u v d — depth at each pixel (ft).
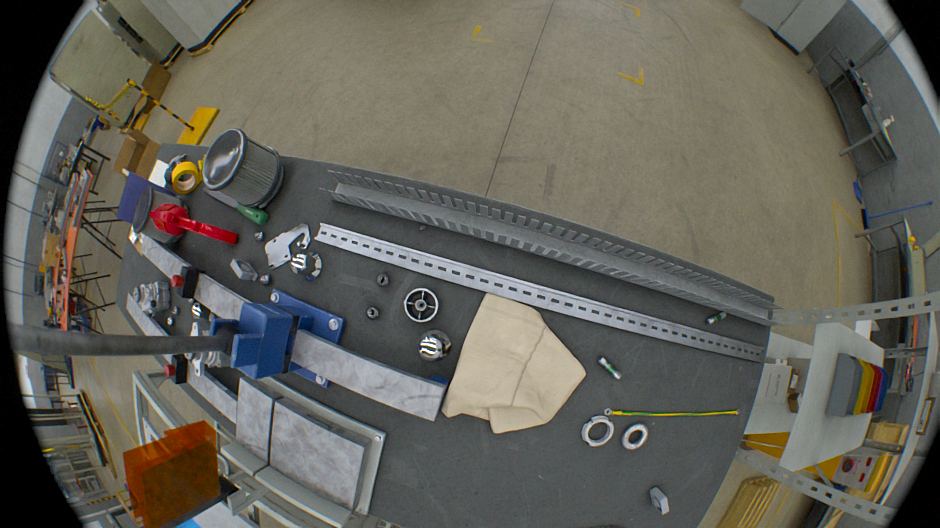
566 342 1.569
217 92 5.570
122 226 4.971
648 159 4.793
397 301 1.622
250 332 1.112
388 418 1.507
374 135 4.949
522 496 1.408
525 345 1.547
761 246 4.480
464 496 1.414
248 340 1.004
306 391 1.531
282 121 5.130
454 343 1.579
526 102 5.013
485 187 4.720
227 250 1.699
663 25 5.615
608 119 4.943
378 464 1.433
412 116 4.999
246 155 1.310
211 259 1.691
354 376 1.363
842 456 1.253
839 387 1.023
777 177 4.764
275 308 1.322
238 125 5.213
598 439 1.464
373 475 1.403
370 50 5.408
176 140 5.361
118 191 5.306
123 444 3.468
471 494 1.416
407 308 1.561
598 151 4.819
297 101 5.214
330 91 5.211
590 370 1.538
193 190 1.812
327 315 1.567
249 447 1.298
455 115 4.980
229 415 1.334
